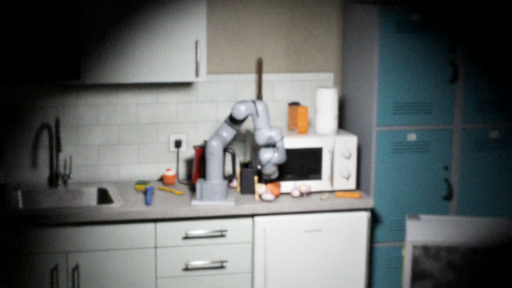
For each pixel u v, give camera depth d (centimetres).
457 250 403.7
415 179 477.0
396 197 476.6
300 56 499.6
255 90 497.3
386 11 457.3
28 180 481.3
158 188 476.0
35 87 473.4
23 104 473.7
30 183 481.8
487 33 470.5
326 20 498.8
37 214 423.8
